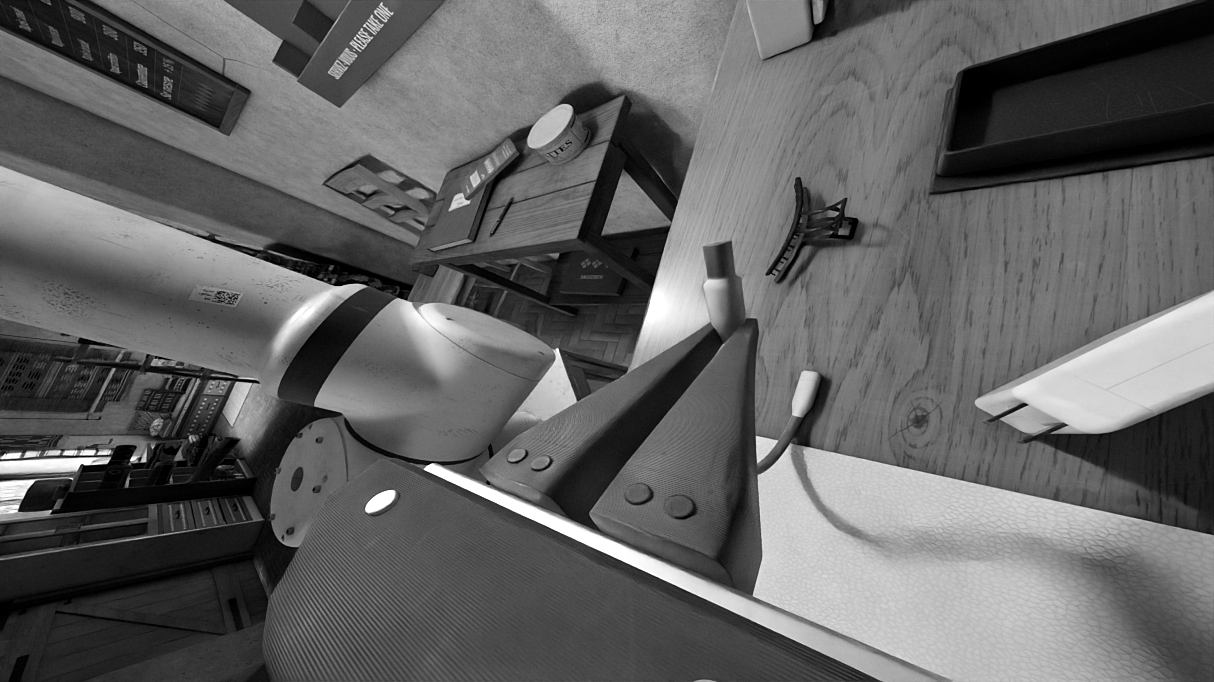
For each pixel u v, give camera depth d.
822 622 0.202
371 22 0.604
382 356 0.291
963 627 0.172
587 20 0.611
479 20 0.645
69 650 2.004
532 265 1.780
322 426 0.352
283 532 0.327
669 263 0.344
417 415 0.317
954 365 0.205
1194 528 0.148
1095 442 0.168
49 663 1.916
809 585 0.210
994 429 0.188
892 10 0.291
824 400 0.236
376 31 0.620
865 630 0.191
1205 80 0.178
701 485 0.054
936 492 0.191
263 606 2.560
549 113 0.753
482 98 0.833
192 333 0.254
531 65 0.720
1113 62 0.200
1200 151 0.174
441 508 0.058
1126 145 0.187
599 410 0.083
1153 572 0.148
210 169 1.448
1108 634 0.149
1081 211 0.194
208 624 2.317
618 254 0.854
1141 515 0.156
